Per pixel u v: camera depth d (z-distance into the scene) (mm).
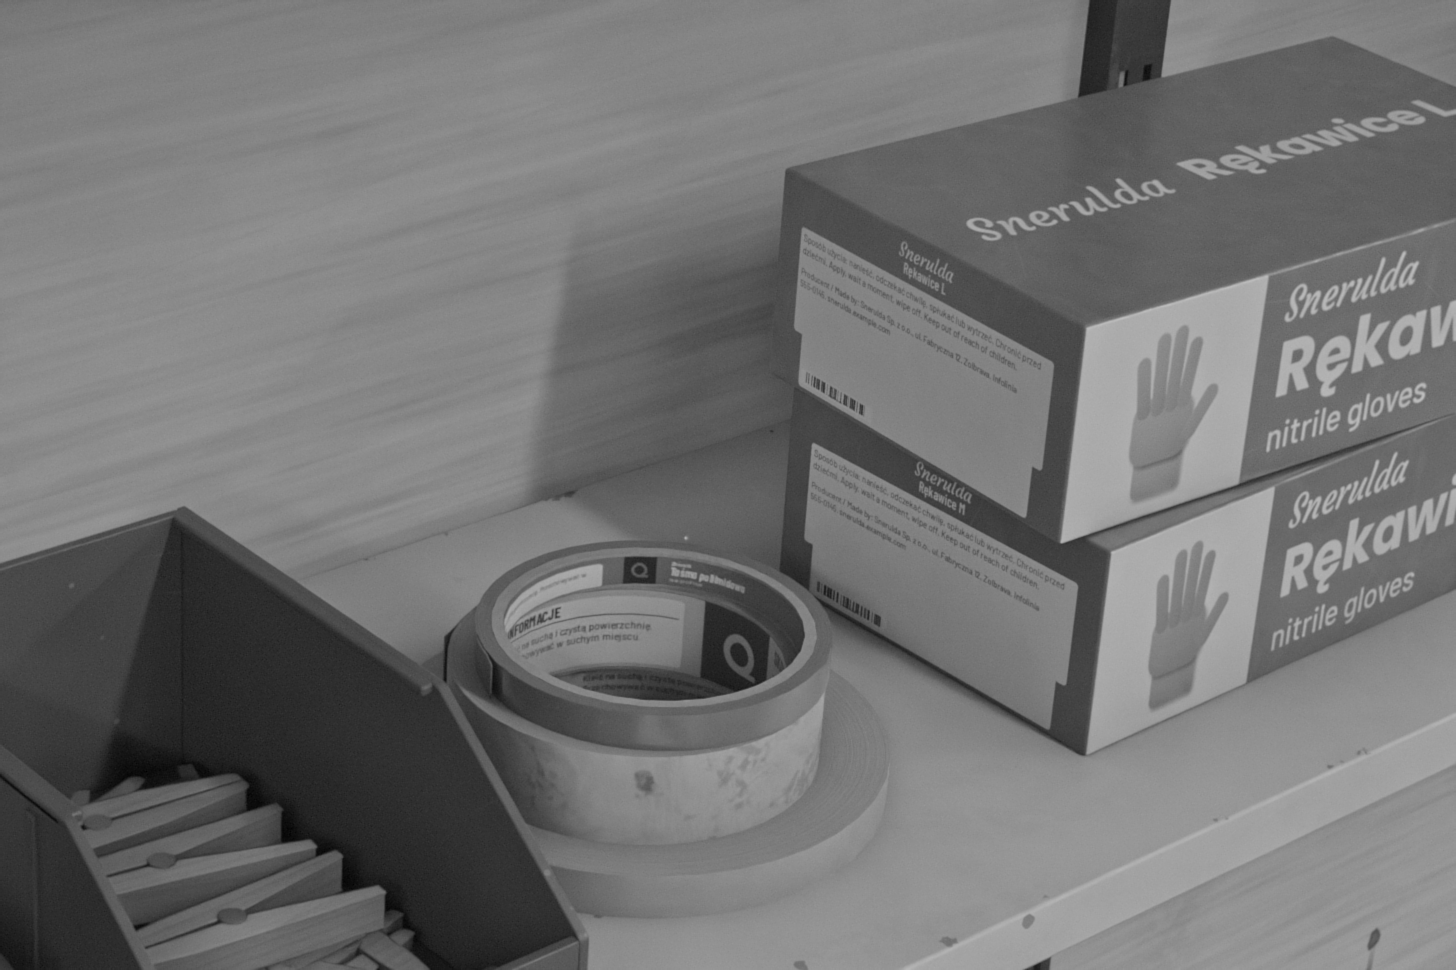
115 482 979
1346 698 996
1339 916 1499
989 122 1025
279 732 882
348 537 1043
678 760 876
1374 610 1030
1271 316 948
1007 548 960
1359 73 1079
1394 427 1002
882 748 933
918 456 969
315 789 876
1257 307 943
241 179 967
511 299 1050
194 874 839
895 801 933
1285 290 948
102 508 979
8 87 908
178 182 954
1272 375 959
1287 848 1452
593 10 1028
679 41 1055
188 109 947
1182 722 979
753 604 941
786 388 1145
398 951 833
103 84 926
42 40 909
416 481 1053
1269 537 979
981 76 1150
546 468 1087
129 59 929
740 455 1106
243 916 824
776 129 1097
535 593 933
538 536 1051
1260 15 1233
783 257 995
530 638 943
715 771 881
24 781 777
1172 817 935
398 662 832
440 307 1033
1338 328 968
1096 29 1171
